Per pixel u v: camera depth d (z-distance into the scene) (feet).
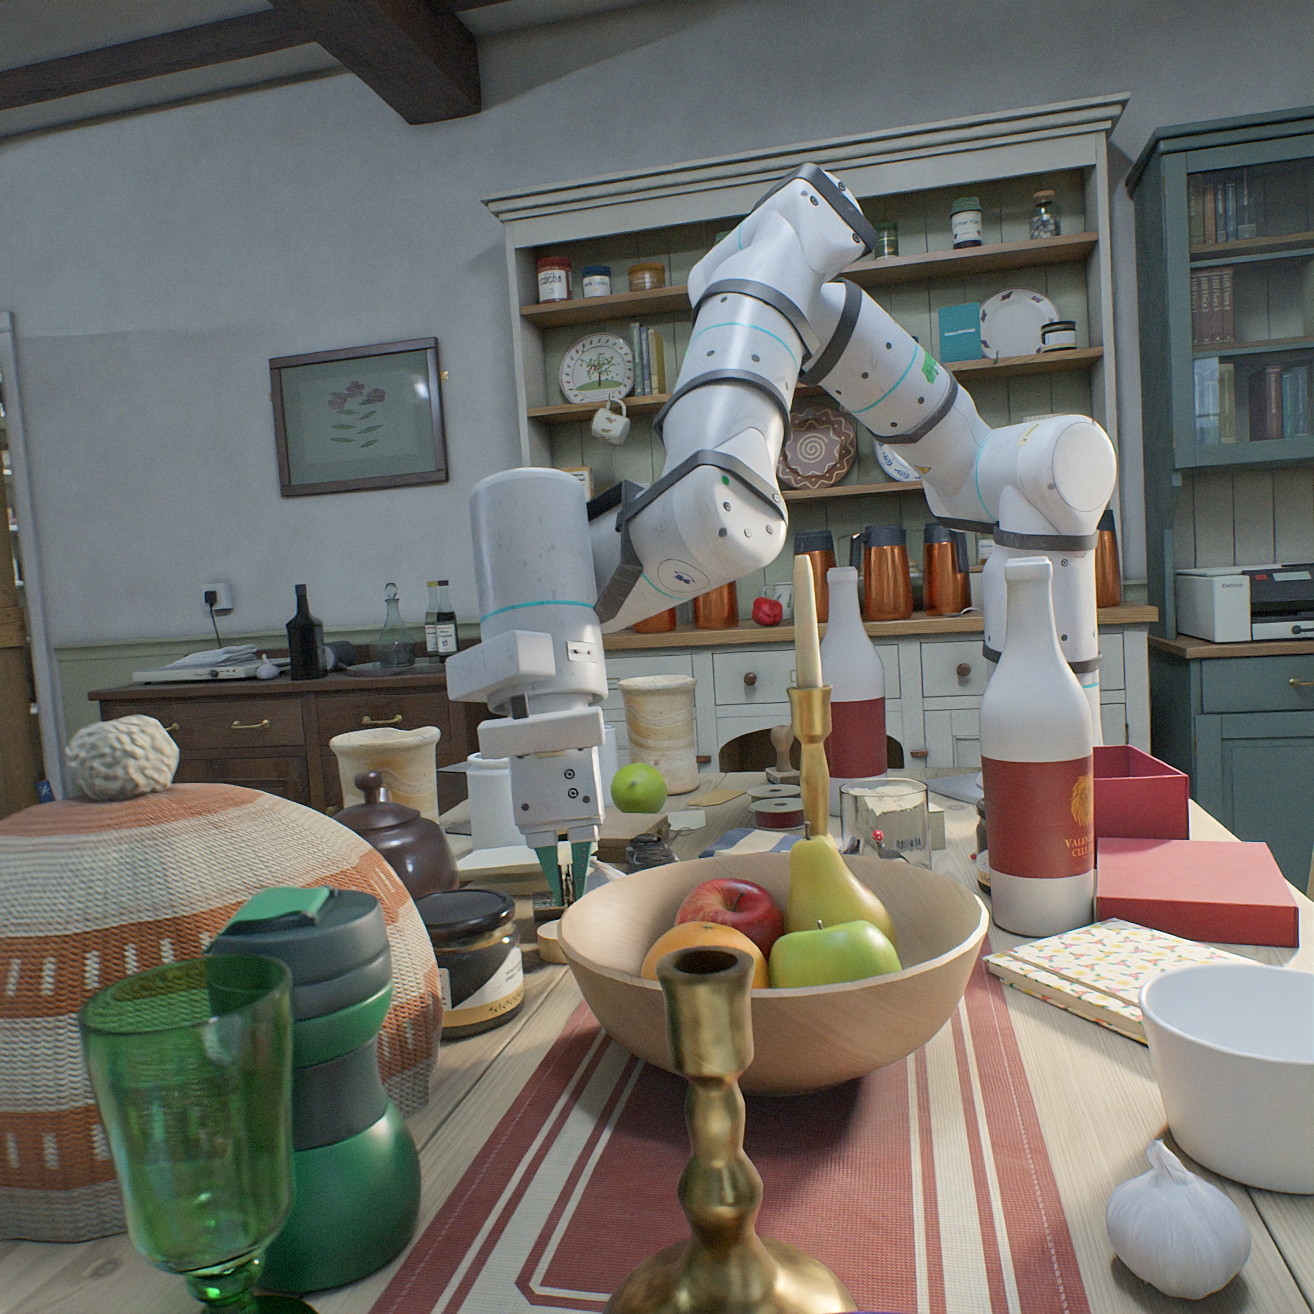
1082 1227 1.465
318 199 10.771
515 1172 1.690
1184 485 9.012
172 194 11.151
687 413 2.872
